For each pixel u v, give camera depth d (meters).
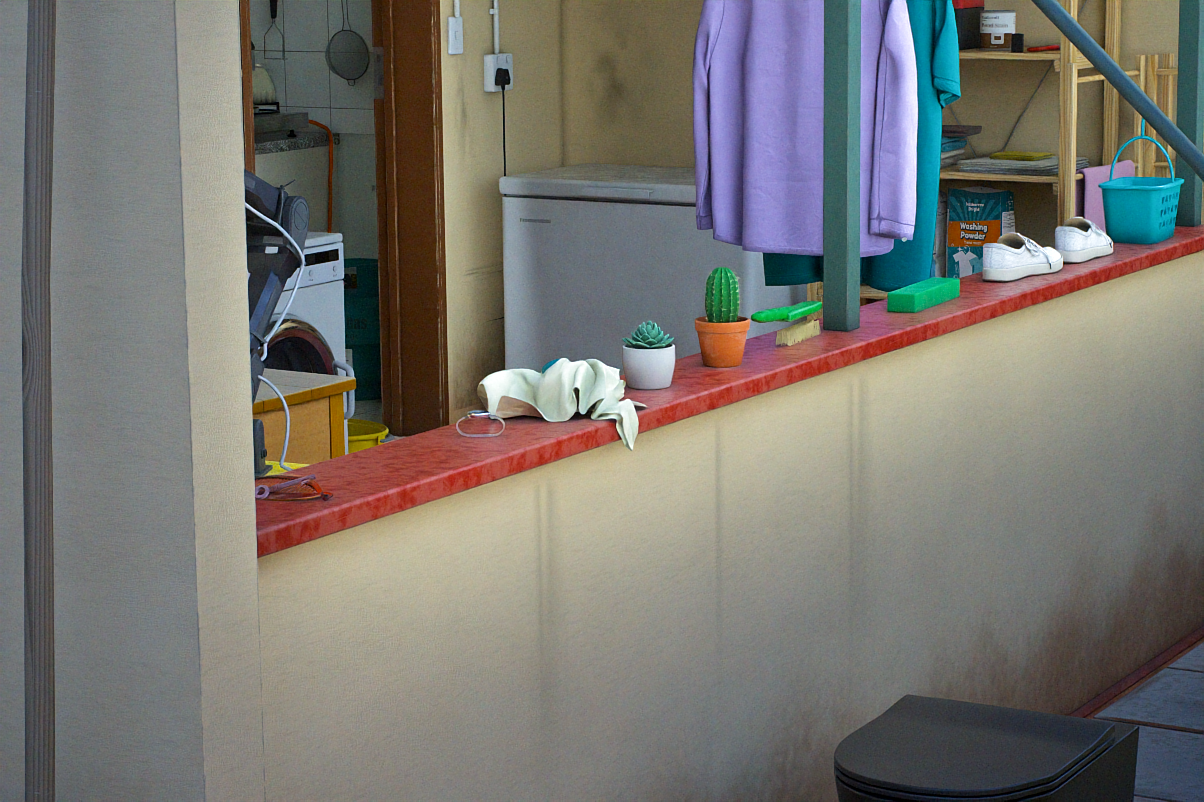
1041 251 5.628
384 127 8.921
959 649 5.332
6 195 3.344
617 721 4.225
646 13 9.238
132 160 3.232
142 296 3.257
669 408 4.223
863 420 4.882
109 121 3.241
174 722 3.336
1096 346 5.824
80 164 3.275
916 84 5.620
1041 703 5.722
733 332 4.515
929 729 4.249
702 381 4.407
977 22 8.465
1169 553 6.325
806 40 5.698
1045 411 5.610
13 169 3.332
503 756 3.954
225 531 3.321
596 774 4.184
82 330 3.314
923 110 5.781
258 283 4.019
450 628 3.810
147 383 3.274
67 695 3.422
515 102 9.214
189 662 3.309
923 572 5.157
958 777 4.013
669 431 4.290
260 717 3.410
